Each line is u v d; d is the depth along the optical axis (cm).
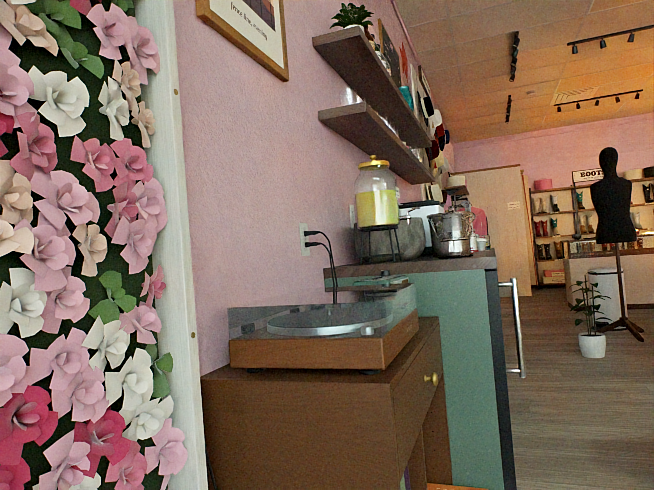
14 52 62.4
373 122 190.2
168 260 84.5
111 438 67.3
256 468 90.4
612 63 562.5
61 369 62.0
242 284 117.0
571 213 859.4
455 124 789.2
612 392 271.1
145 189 77.9
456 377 155.3
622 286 413.8
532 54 515.5
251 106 129.7
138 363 74.1
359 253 197.7
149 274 83.1
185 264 84.0
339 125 190.6
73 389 62.9
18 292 56.6
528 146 885.2
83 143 68.3
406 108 271.7
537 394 278.0
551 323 502.8
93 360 66.0
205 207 104.6
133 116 78.0
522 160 888.9
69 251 63.5
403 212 226.2
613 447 201.8
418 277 159.7
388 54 327.0
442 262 156.8
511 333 466.1
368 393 82.4
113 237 71.4
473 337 153.3
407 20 416.1
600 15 436.0
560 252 852.0
